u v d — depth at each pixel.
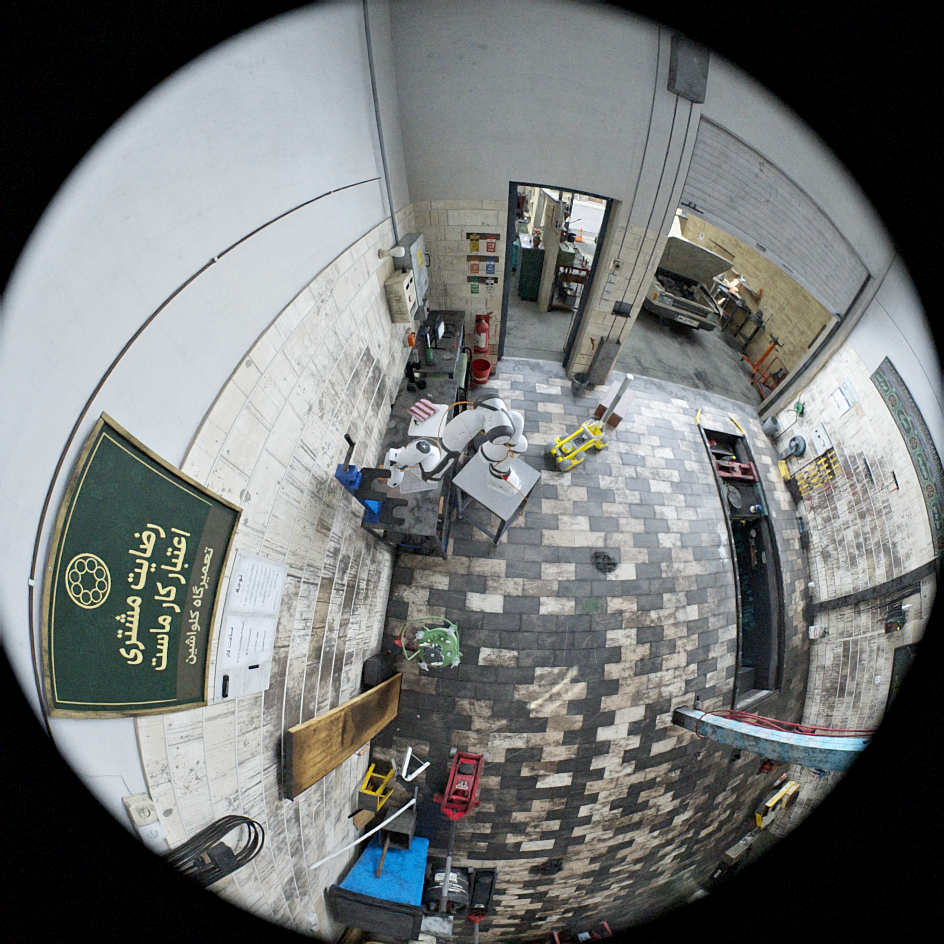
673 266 3.165
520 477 1.667
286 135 0.340
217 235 0.356
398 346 1.850
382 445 1.685
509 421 1.035
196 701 0.334
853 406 1.037
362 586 1.541
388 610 2.007
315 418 0.987
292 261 0.669
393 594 2.069
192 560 0.443
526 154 1.101
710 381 3.180
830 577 1.256
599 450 2.633
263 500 0.727
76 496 0.161
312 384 0.934
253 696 0.551
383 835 0.847
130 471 0.287
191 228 0.275
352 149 0.670
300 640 0.877
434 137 1.031
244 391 0.604
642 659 1.683
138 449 0.304
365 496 1.121
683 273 3.225
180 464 0.433
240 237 0.429
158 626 0.306
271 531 0.765
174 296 0.314
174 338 0.357
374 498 1.116
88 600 0.151
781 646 1.364
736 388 3.143
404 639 1.838
